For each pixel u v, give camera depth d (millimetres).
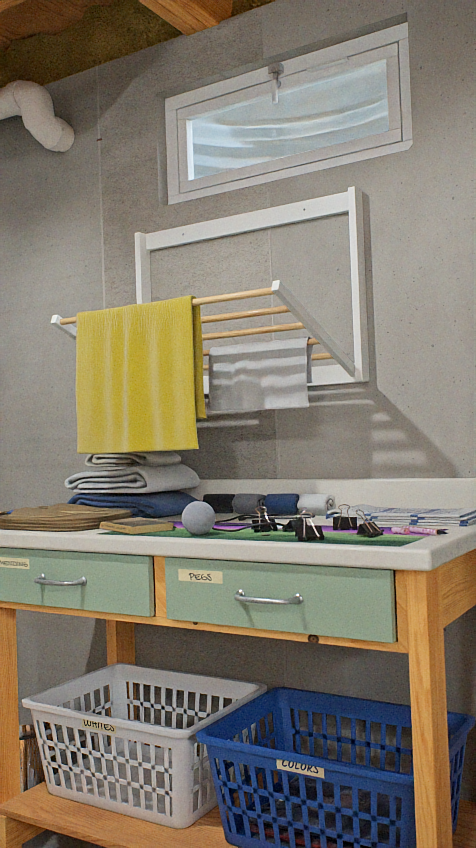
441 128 1963
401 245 2015
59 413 2630
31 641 2691
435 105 1972
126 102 2489
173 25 2307
